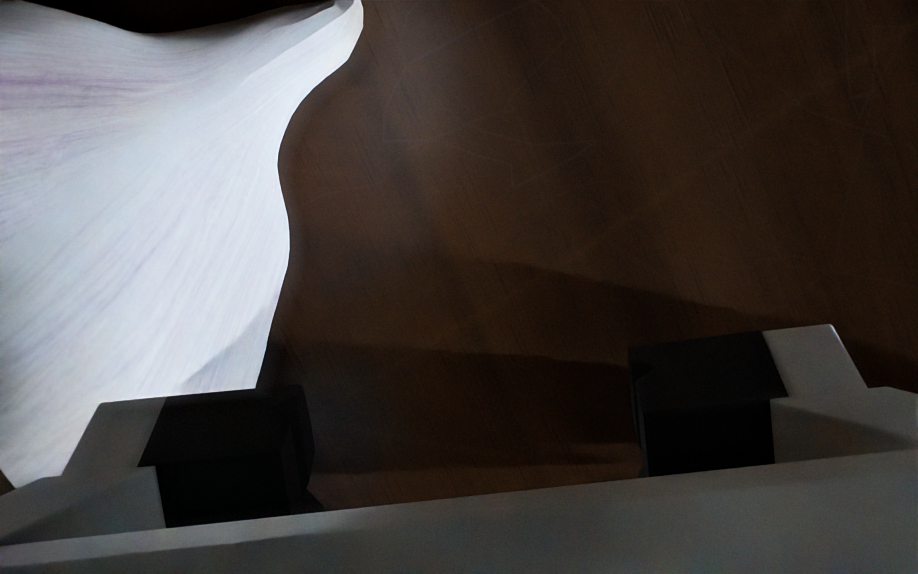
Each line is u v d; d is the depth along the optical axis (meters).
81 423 0.204
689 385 0.137
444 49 0.229
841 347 0.140
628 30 0.221
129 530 0.132
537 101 0.228
